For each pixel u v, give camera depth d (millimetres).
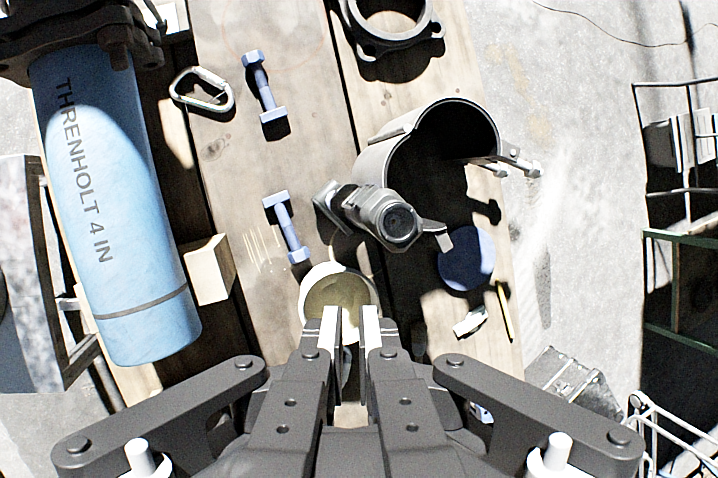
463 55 692
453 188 724
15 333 606
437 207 721
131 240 378
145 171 400
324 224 674
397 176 694
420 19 636
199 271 481
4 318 597
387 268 715
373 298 627
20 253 593
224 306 649
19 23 289
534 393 90
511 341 811
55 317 659
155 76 565
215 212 624
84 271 369
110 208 363
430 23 648
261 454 61
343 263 692
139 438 71
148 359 392
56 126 334
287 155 641
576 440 73
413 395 84
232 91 593
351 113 664
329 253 683
